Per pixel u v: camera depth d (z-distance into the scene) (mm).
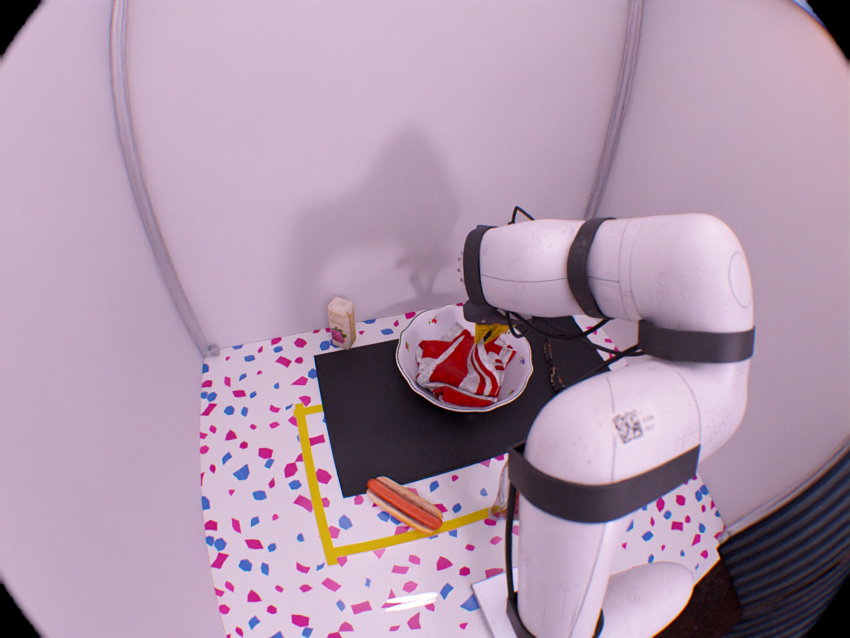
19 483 92
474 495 531
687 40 337
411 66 444
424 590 414
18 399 125
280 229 573
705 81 352
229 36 317
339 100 453
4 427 95
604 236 231
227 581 378
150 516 294
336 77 424
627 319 233
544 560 150
